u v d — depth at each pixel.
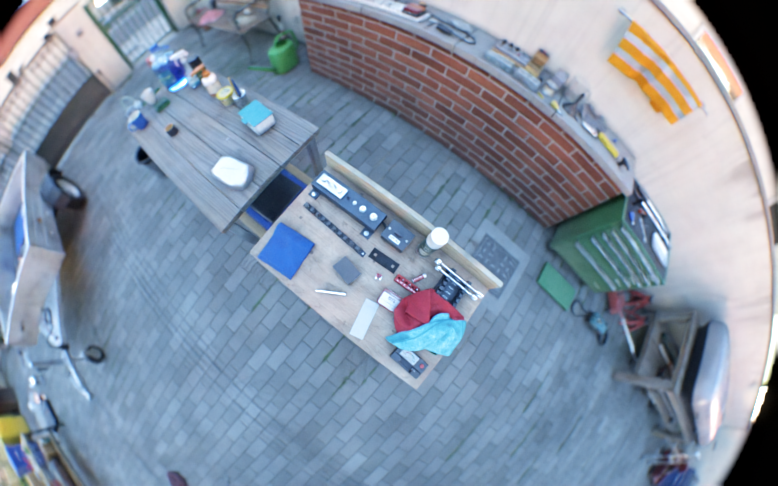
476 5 0.893
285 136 0.944
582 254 1.320
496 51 0.964
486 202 1.720
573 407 1.432
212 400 1.463
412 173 1.754
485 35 1.015
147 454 1.338
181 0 1.799
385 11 1.037
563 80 0.852
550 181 1.315
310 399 1.481
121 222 1.697
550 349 1.527
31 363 0.686
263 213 1.338
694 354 0.712
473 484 1.347
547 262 1.617
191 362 1.508
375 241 0.819
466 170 1.765
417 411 1.467
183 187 0.902
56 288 1.131
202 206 0.885
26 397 1.248
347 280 0.776
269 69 1.821
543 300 1.592
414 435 1.436
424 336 0.713
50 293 1.109
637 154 0.867
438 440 1.426
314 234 0.822
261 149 0.927
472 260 0.727
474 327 1.564
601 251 1.128
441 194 1.726
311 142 1.004
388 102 1.766
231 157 0.878
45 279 1.050
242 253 1.647
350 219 0.832
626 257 1.004
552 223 1.580
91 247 1.658
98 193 1.761
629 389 1.423
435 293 0.744
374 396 1.487
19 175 1.069
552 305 1.585
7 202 1.003
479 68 1.036
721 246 0.498
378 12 1.034
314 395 1.486
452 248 0.743
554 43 0.793
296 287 0.792
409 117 1.771
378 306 0.782
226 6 1.894
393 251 0.813
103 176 1.796
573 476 1.293
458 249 0.733
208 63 2.034
